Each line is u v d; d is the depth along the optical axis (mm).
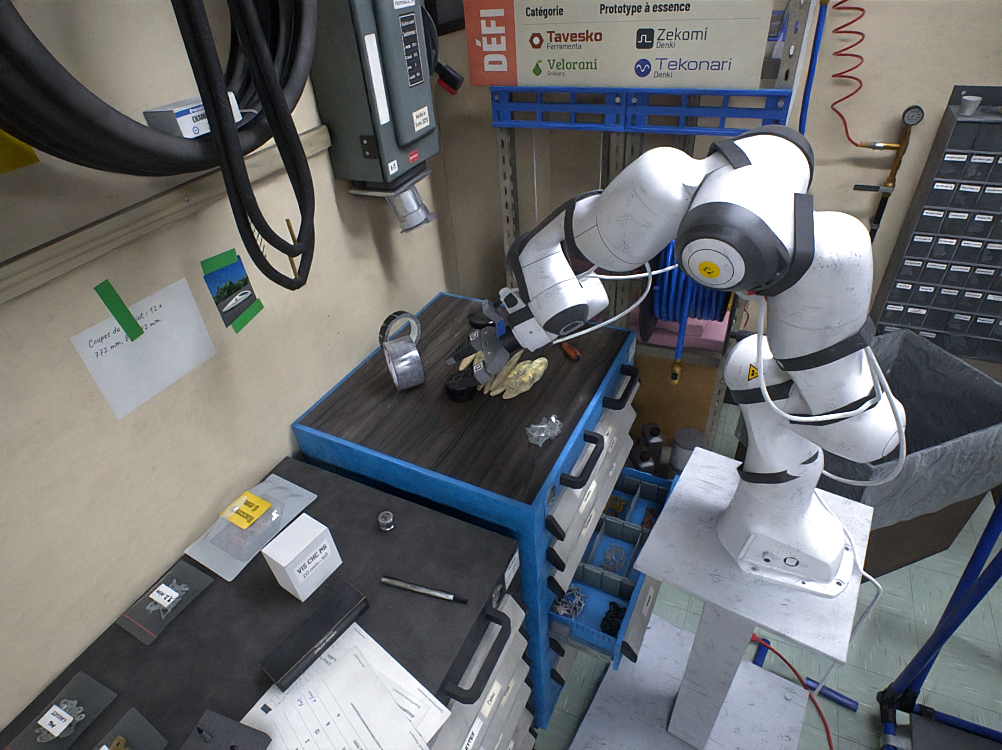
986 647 1699
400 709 764
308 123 1089
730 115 1093
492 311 1030
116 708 790
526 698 1158
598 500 1363
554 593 1201
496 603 930
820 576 918
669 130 1149
